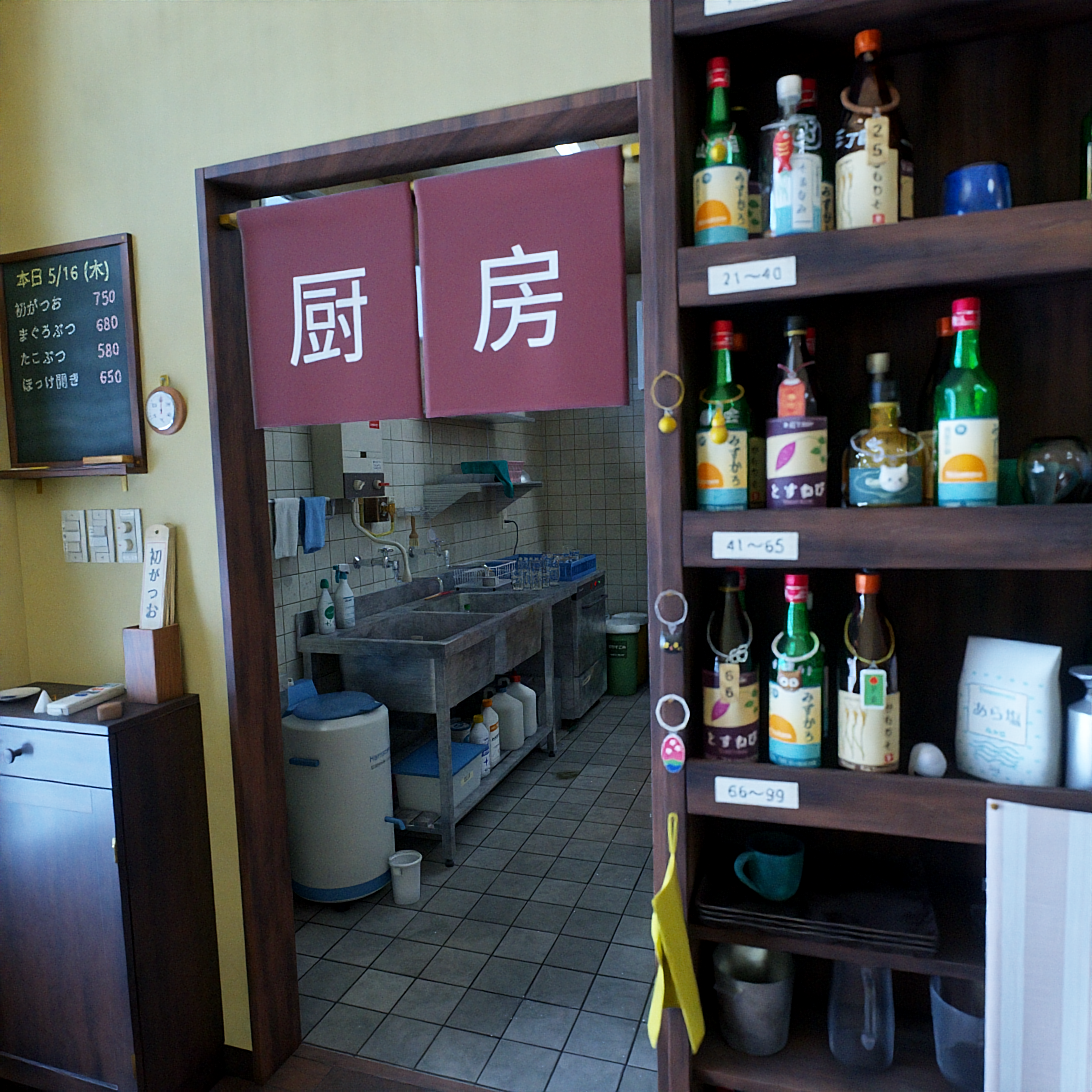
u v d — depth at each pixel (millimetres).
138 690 1683
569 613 4229
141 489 1756
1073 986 1006
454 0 1422
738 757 1150
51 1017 1662
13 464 1856
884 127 1012
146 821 1611
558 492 5507
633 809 3238
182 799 1703
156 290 1695
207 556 1713
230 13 1576
